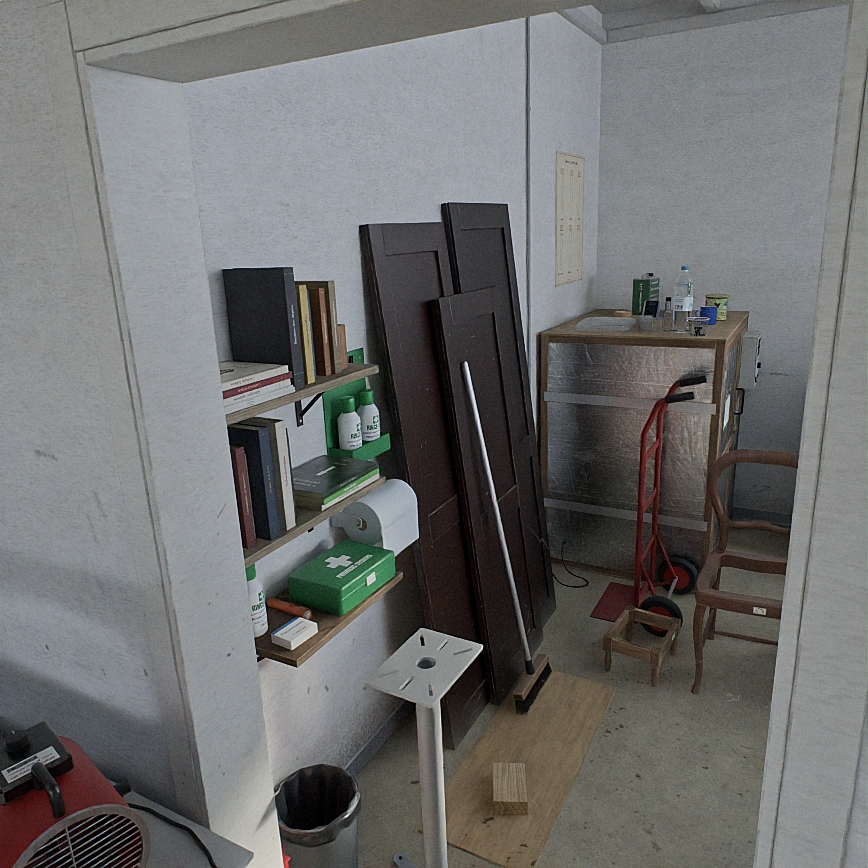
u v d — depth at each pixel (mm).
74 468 1248
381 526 2129
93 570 1306
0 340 1252
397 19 817
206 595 1259
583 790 2371
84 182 1020
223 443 1259
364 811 2325
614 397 3516
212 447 1236
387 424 2440
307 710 2193
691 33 3874
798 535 676
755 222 3969
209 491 1240
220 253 1691
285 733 2106
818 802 736
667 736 2602
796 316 3996
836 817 731
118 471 1165
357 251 2182
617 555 3744
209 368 1212
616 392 3509
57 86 994
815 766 727
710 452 3362
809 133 3737
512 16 825
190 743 1283
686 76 3941
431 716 1711
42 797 1006
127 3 894
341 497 1876
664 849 2136
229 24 831
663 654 2877
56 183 1070
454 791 2378
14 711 1623
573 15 3534
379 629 2532
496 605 2826
